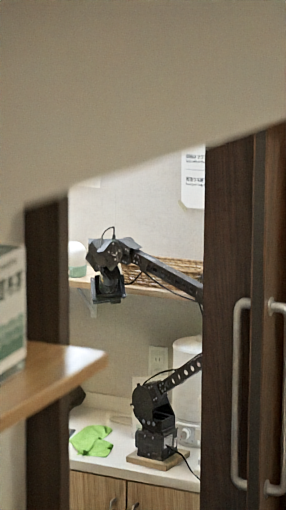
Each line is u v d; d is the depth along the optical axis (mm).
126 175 4380
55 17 868
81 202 4464
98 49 929
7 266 1773
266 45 1254
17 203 840
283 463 3082
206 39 1114
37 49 849
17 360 1822
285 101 1318
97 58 929
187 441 4168
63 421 2115
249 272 3100
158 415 4081
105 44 939
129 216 4397
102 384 4532
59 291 2071
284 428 3068
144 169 4350
